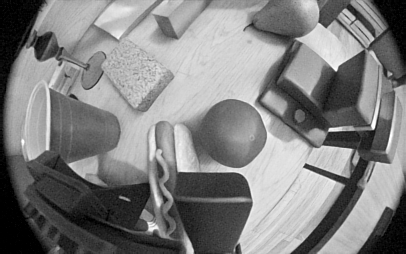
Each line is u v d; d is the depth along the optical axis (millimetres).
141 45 184
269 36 165
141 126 175
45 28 106
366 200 110
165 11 129
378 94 61
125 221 86
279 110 145
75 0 126
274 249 922
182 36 177
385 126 65
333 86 109
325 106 111
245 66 166
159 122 124
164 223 123
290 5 102
